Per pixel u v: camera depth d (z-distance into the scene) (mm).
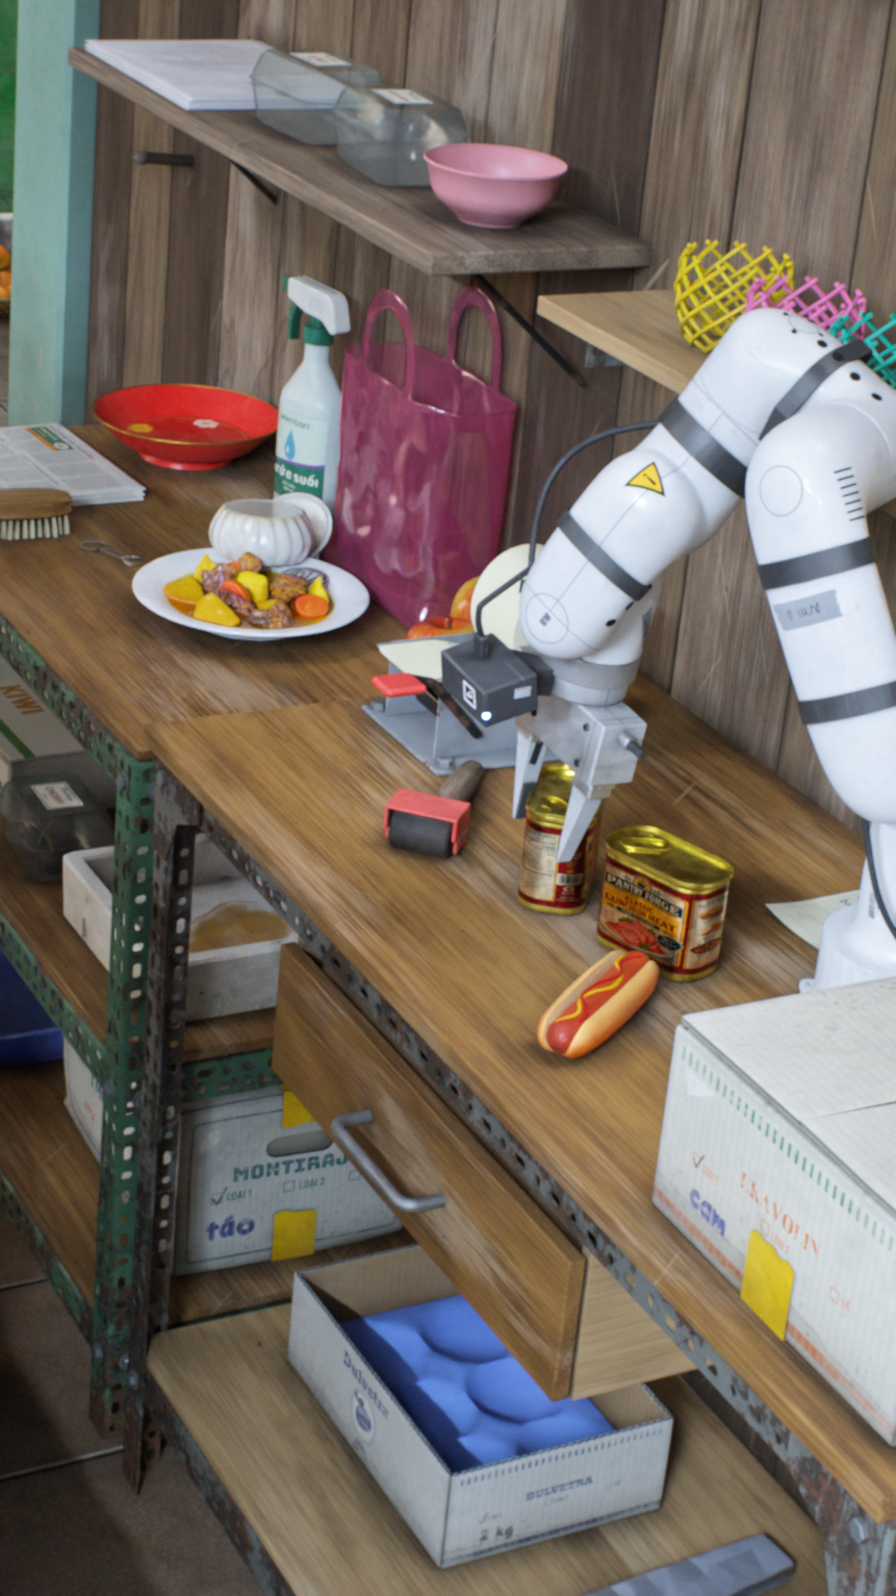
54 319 3847
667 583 2596
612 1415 2604
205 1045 2694
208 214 3435
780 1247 1692
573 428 2714
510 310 2609
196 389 3362
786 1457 1677
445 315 2920
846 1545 1631
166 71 3028
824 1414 1638
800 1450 1663
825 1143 1644
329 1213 2913
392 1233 2971
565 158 2668
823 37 2285
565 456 2079
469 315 2880
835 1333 1650
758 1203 1709
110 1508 2731
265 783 2360
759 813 2394
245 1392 2653
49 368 3887
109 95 3676
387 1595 2415
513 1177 1993
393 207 2594
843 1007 1798
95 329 3820
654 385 2575
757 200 2395
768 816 2390
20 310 3965
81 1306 2841
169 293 3574
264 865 2247
